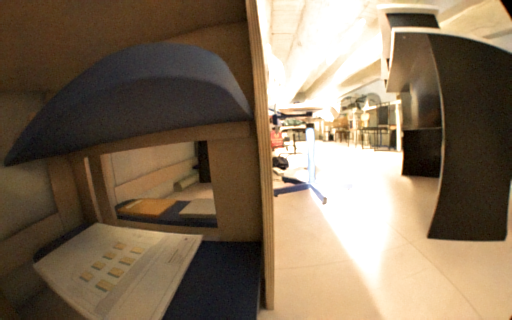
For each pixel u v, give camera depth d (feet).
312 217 2.415
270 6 4.842
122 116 0.387
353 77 15.812
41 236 0.798
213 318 0.615
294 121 6.957
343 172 4.827
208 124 1.078
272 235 0.875
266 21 5.719
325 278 1.239
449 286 0.508
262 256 1.316
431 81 1.109
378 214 2.114
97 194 1.711
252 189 1.214
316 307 0.959
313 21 6.354
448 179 1.014
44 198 0.971
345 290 1.045
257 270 0.961
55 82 0.866
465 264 0.543
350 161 6.475
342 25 5.351
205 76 0.251
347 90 17.551
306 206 2.825
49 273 0.502
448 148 0.982
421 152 3.238
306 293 1.119
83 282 0.594
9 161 0.323
